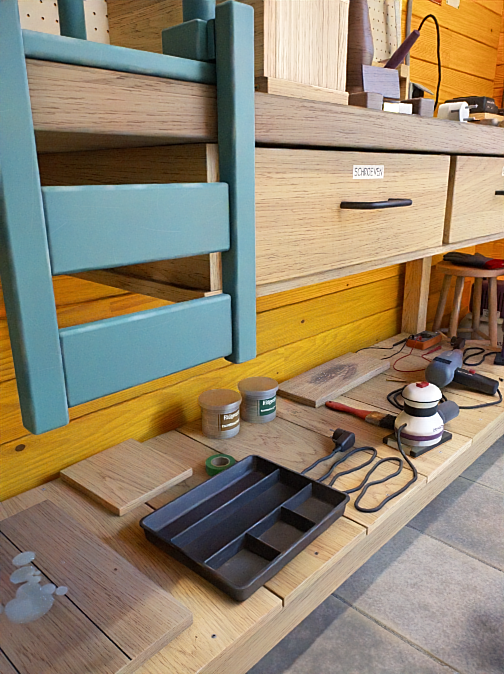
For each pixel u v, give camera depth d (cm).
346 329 182.1
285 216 56.6
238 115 44.7
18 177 32.9
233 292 49.1
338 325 178.0
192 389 135.3
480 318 226.0
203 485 98.9
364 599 104.6
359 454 115.6
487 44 215.9
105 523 93.4
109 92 38.5
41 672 63.3
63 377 37.9
